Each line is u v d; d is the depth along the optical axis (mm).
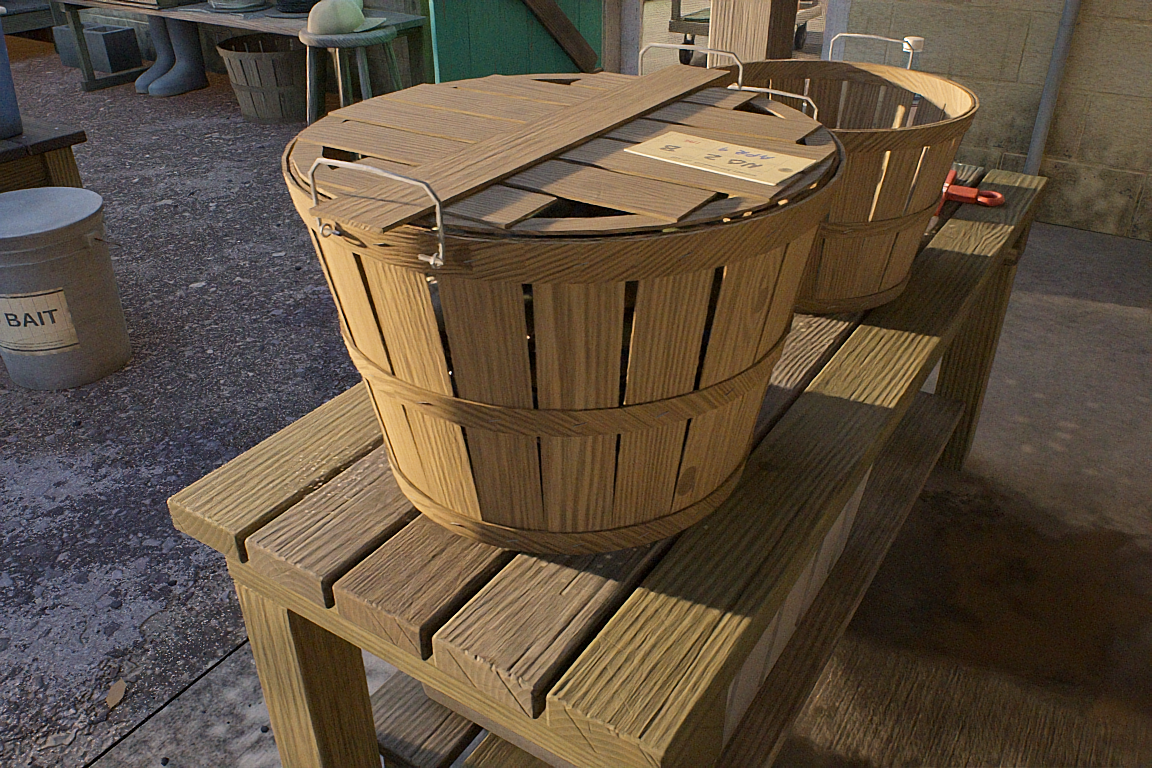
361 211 604
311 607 878
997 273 1625
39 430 1968
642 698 658
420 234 603
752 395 780
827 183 695
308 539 805
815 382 1029
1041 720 1322
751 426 838
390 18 3715
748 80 1314
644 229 599
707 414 733
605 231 594
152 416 2013
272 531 814
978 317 1678
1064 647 1438
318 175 679
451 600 742
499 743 1109
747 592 748
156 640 1459
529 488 743
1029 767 1256
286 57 3823
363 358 749
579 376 663
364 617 750
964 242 1372
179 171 3441
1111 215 2863
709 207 627
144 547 1648
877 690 1369
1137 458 1870
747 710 1149
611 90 877
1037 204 1574
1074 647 1438
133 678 1394
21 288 1967
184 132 3879
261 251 2792
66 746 1292
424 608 734
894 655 1426
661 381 684
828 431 946
